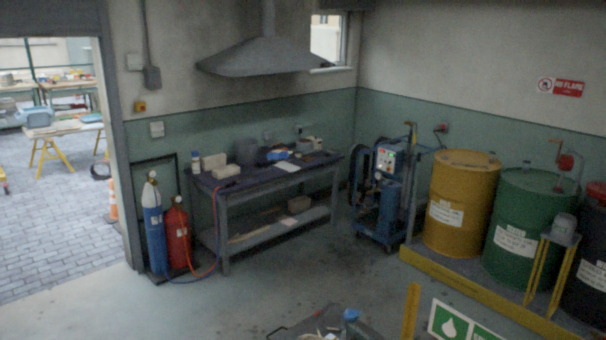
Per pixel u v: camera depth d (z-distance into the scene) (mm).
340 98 4793
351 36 4629
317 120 4637
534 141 3547
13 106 8788
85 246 3937
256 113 4017
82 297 3255
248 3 3597
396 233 3965
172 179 3600
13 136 7040
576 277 2935
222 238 3433
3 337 2841
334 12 4438
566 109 3305
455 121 4066
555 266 3213
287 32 3982
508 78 3590
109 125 3135
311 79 4385
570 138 3332
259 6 3366
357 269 3724
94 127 5644
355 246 4087
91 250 3877
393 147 3986
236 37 3616
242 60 3130
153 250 3403
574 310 2970
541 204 2984
